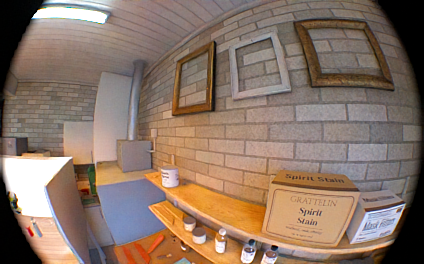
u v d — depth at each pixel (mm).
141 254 573
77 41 470
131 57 1025
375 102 173
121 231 651
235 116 592
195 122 773
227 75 621
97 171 830
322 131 344
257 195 505
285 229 257
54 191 275
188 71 839
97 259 630
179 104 891
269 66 473
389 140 123
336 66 279
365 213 103
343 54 243
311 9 274
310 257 269
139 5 432
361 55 178
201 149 736
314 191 223
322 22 249
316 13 265
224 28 629
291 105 423
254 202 511
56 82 814
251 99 537
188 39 844
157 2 449
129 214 744
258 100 516
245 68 552
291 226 247
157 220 940
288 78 402
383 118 148
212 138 683
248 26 522
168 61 1057
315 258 249
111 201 650
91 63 884
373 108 184
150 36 779
